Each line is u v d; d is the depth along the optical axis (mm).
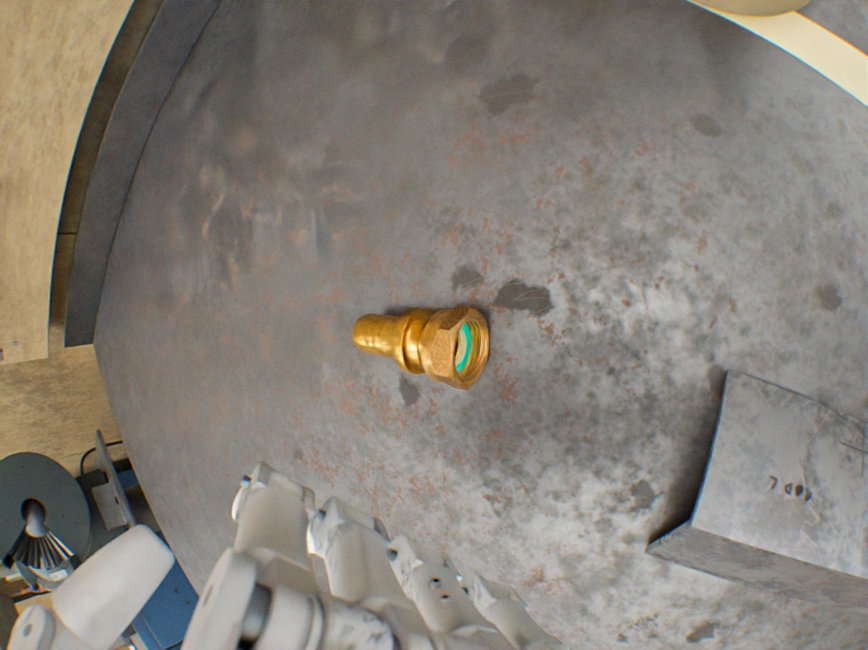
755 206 92
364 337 152
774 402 90
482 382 149
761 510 74
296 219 191
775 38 73
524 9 121
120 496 451
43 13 120
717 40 86
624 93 109
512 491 146
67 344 413
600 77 112
